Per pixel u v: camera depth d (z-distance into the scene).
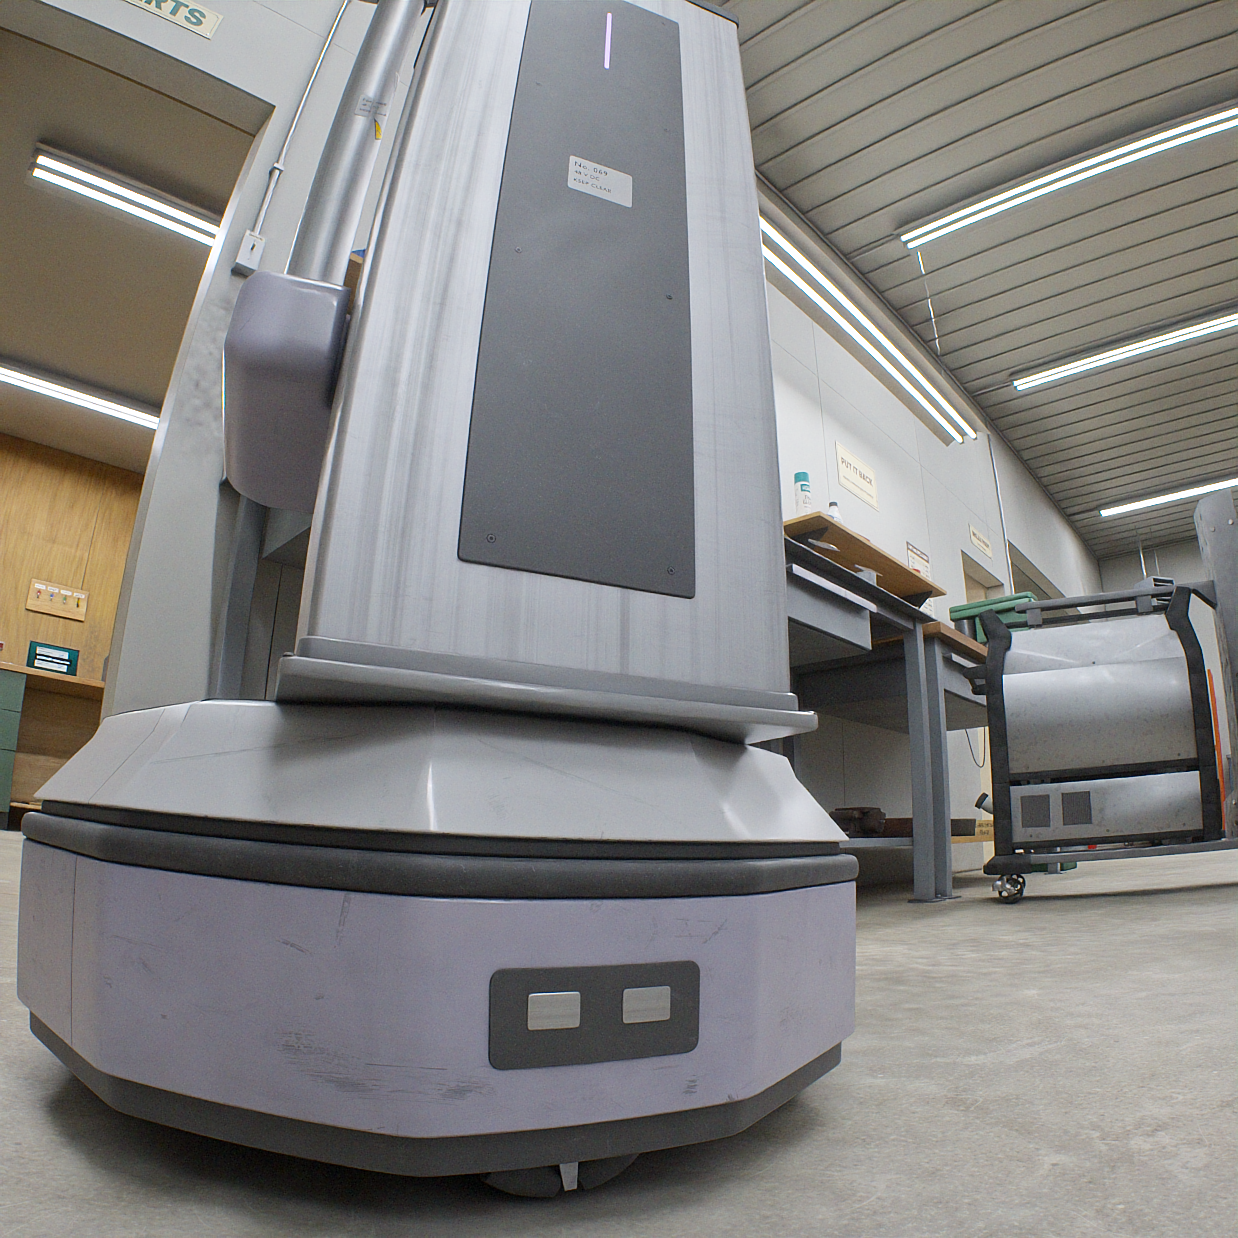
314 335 0.517
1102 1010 0.666
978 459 5.640
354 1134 0.287
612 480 0.428
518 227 0.442
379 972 0.298
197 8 1.612
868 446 4.080
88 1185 0.268
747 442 0.480
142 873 0.316
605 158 0.488
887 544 4.019
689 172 0.523
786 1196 0.338
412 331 0.398
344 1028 0.293
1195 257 3.929
